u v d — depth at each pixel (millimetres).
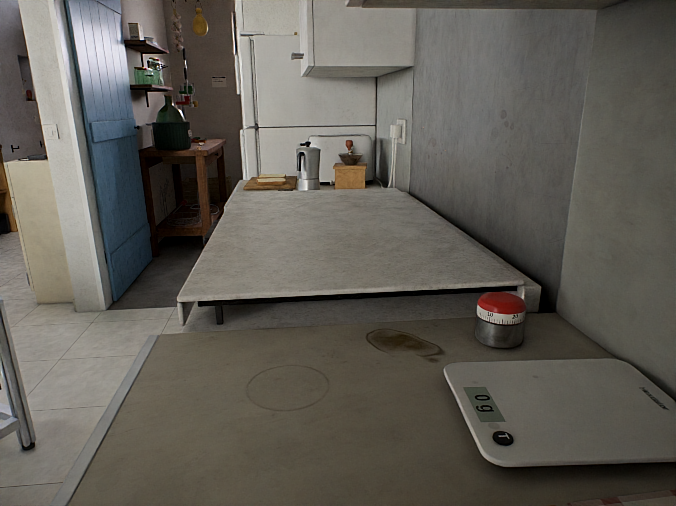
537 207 793
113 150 3117
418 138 1480
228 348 650
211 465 438
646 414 473
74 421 1905
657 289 539
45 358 2388
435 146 1316
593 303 654
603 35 611
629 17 564
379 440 468
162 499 401
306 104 2115
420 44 1417
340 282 745
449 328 700
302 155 1629
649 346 554
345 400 532
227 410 517
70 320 2813
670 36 506
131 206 3430
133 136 3543
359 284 736
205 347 653
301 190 1689
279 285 736
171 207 4931
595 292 648
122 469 435
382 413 509
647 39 538
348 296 750
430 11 1310
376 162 2168
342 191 1530
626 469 427
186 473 429
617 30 585
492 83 943
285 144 2157
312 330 699
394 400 531
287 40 2030
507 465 413
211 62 5145
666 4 509
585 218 663
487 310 633
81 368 2292
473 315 766
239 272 796
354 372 588
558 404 490
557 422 462
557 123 725
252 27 2561
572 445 431
